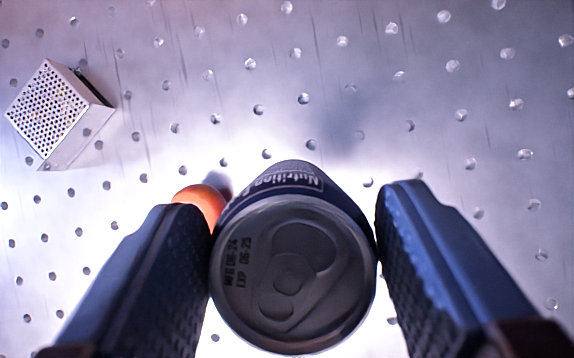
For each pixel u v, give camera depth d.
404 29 0.288
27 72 0.354
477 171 0.284
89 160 0.346
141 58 0.331
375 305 0.304
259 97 0.313
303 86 0.305
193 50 0.321
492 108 0.279
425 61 0.286
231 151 0.320
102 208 0.347
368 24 0.293
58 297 0.361
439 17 0.294
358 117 0.298
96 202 0.347
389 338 0.304
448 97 0.285
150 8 0.326
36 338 0.369
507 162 0.280
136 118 0.335
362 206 0.302
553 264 0.278
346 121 0.300
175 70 0.325
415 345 0.070
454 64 0.288
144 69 0.331
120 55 0.343
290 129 0.309
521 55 0.274
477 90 0.281
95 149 0.345
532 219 0.279
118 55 0.340
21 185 0.362
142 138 0.335
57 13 0.344
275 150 0.313
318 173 0.118
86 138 0.336
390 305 0.302
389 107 0.293
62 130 0.309
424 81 0.287
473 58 0.280
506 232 0.282
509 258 0.283
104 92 0.339
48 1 0.345
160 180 0.334
